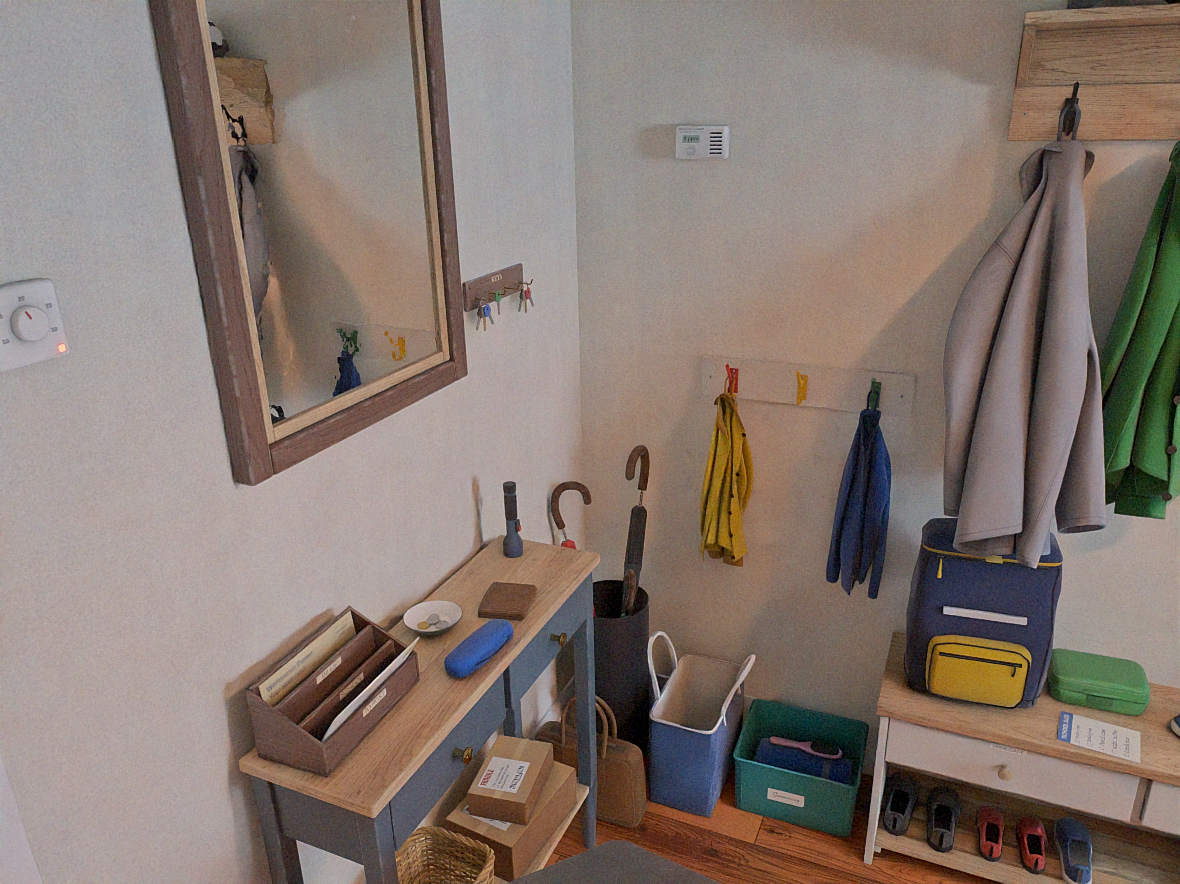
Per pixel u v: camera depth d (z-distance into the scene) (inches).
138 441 44.16
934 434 79.90
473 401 73.50
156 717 47.38
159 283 44.11
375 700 54.28
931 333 77.09
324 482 57.51
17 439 38.50
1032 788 73.60
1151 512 70.78
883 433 81.76
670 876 46.76
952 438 68.15
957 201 72.79
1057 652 78.42
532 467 85.20
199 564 48.76
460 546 74.55
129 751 46.04
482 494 76.88
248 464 49.31
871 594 84.03
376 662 56.79
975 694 74.42
